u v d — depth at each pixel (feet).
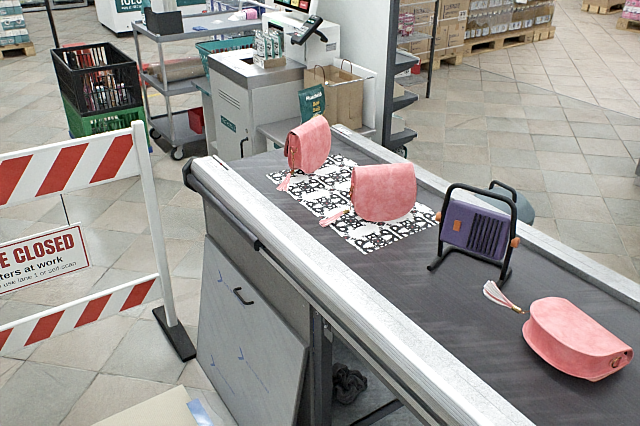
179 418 6.933
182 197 11.769
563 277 4.752
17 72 19.317
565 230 10.666
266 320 5.885
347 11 10.190
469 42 21.014
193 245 10.223
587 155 13.561
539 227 10.758
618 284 4.582
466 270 4.835
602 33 24.202
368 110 9.766
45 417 6.968
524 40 22.559
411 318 4.305
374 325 4.143
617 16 27.139
